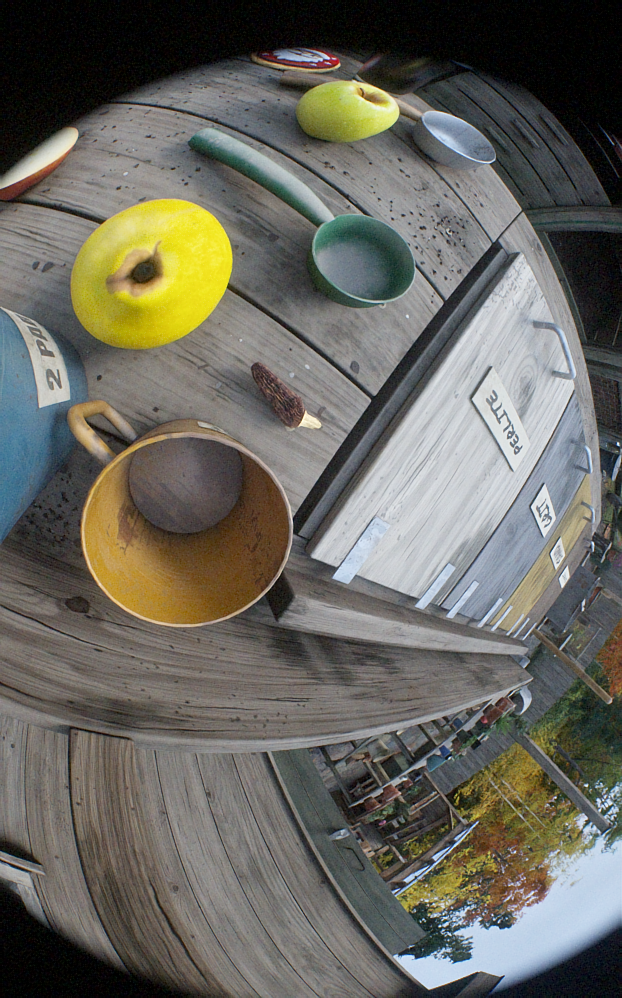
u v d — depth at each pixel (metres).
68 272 0.085
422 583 0.373
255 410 0.203
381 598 0.376
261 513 0.184
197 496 0.210
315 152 0.095
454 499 0.323
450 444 0.280
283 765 1.358
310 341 0.194
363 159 0.108
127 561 0.147
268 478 0.143
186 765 0.665
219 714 0.170
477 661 0.640
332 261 0.161
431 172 0.126
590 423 0.461
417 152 0.107
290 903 0.354
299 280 0.164
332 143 0.090
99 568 0.115
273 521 0.167
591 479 0.593
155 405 0.168
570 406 0.362
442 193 0.144
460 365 0.239
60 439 0.106
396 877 1.999
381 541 0.301
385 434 0.254
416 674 0.403
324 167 0.108
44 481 0.105
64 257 0.076
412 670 0.408
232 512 0.225
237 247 0.133
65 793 0.319
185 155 0.063
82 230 0.070
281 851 0.532
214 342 0.165
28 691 0.084
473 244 0.187
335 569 0.315
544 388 0.310
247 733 0.169
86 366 0.130
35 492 0.097
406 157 0.110
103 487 0.114
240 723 0.173
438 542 0.346
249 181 0.101
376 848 3.759
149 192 0.076
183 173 0.076
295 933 0.246
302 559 0.289
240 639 0.258
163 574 0.169
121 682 0.139
